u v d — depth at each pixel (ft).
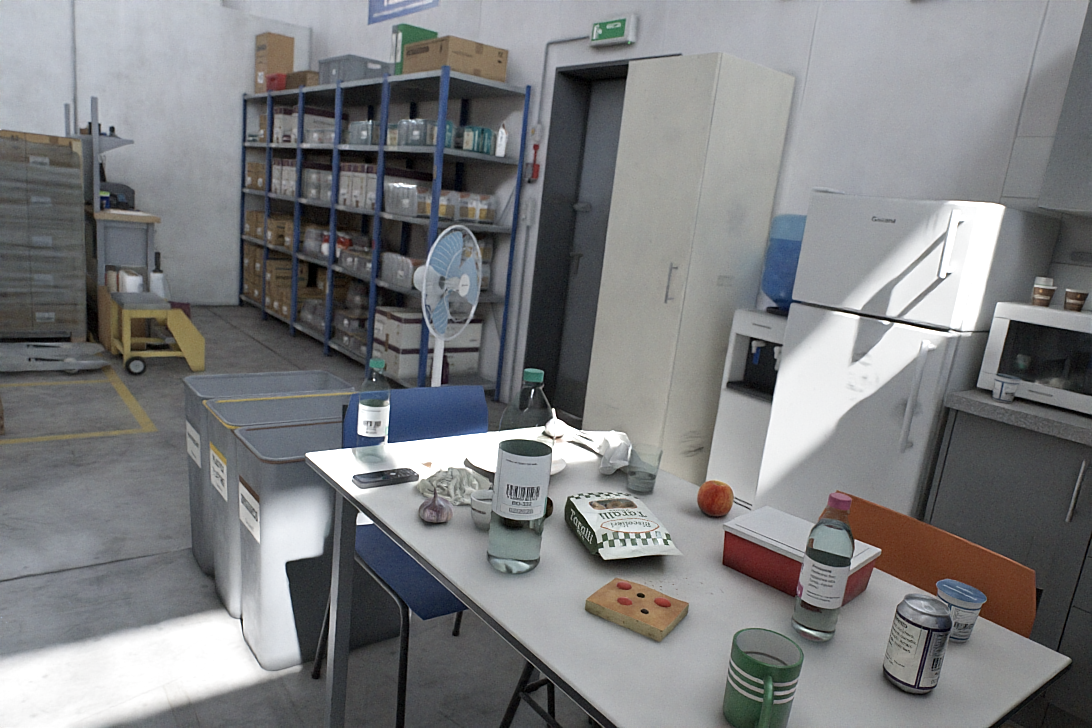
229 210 23.565
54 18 19.785
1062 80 7.990
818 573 3.417
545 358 16.027
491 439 5.934
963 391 7.262
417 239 19.095
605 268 11.274
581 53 13.904
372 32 20.469
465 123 16.922
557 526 4.457
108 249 17.641
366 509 4.431
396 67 16.197
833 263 8.011
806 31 10.301
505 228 15.469
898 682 3.193
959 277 7.020
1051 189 7.172
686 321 10.316
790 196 10.625
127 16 20.737
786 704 2.778
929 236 7.215
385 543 6.024
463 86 14.978
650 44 12.555
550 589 3.713
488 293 16.251
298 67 23.773
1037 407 6.891
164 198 22.381
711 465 10.590
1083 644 6.443
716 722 2.863
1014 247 7.479
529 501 3.700
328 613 6.378
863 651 3.483
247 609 6.840
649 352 10.649
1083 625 6.436
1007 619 4.180
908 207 7.358
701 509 4.889
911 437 7.450
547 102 14.751
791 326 8.451
